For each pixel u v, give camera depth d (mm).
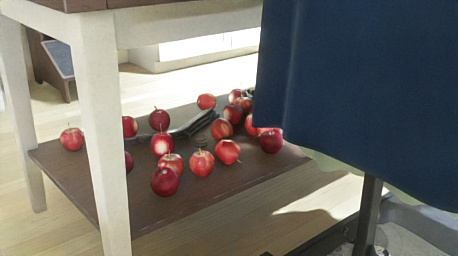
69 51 2609
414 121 639
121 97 2633
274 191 1685
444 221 1304
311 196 1654
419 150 641
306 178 1776
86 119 904
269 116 867
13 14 1178
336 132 753
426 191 645
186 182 1272
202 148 1474
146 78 2979
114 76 875
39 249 1367
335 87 731
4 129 2195
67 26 909
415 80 624
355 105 713
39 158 1401
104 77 862
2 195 1646
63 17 913
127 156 1274
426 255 1076
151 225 1086
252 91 1833
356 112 714
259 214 1546
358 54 685
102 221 1002
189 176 1304
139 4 823
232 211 1562
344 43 698
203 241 1409
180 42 3061
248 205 1597
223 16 1032
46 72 2676
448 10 563
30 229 1459
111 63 863
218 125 1483
